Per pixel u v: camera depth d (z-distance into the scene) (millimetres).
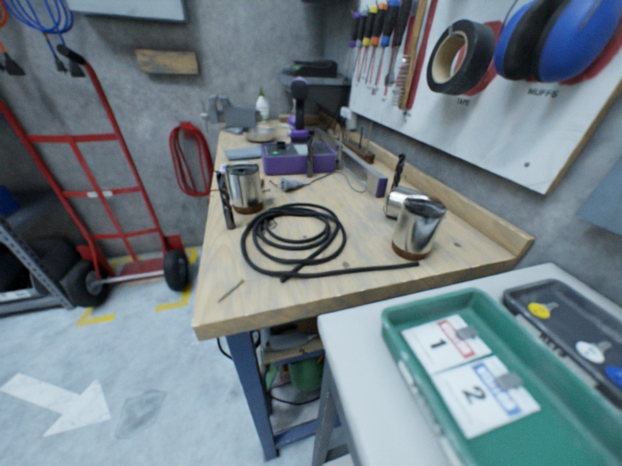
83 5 945
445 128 576
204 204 1669
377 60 807
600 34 284
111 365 1118
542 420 230
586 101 338
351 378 257
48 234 1494
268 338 566
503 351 285
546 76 325
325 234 489
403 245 433
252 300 358
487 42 414
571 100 353
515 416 229
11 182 1292
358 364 269
